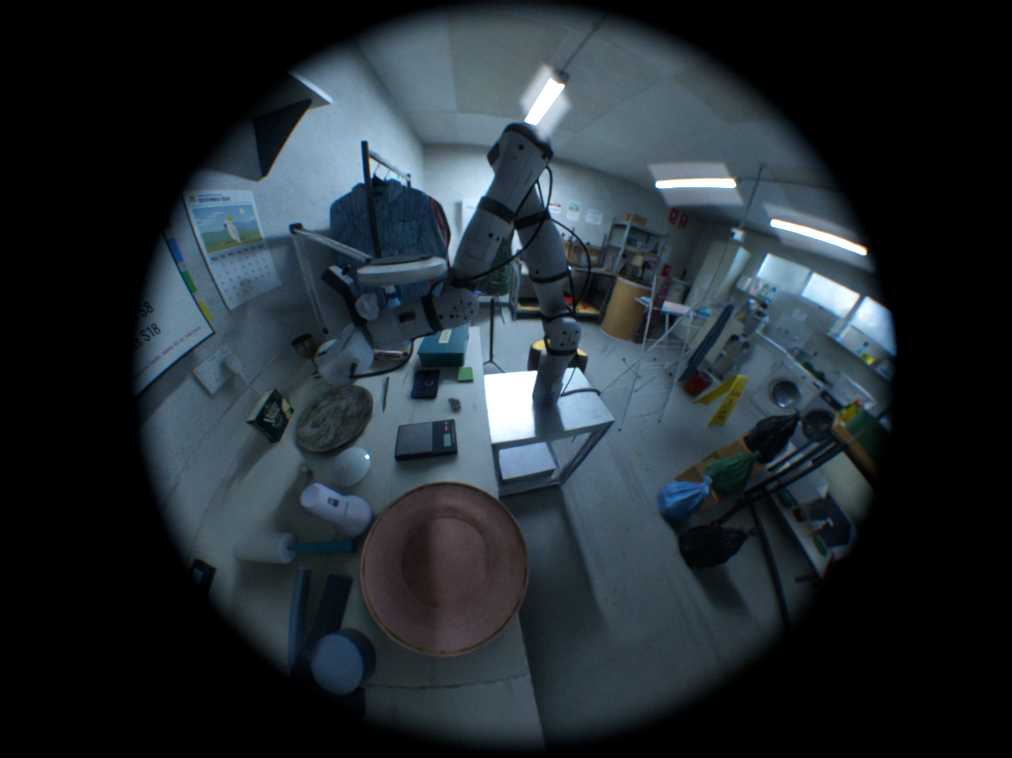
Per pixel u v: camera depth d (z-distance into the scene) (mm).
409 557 227
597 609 637
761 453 790
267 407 301
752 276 2067
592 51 348
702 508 934
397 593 182
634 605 631
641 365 2381
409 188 531
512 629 172
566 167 2015
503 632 168
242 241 252
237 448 263
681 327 3282
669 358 2643
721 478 874
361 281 298
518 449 1096
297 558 177
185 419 153
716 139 645
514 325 2848
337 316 751
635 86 506
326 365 234
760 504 949
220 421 229
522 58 456
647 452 1390
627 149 1298
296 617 104
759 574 573
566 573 784
